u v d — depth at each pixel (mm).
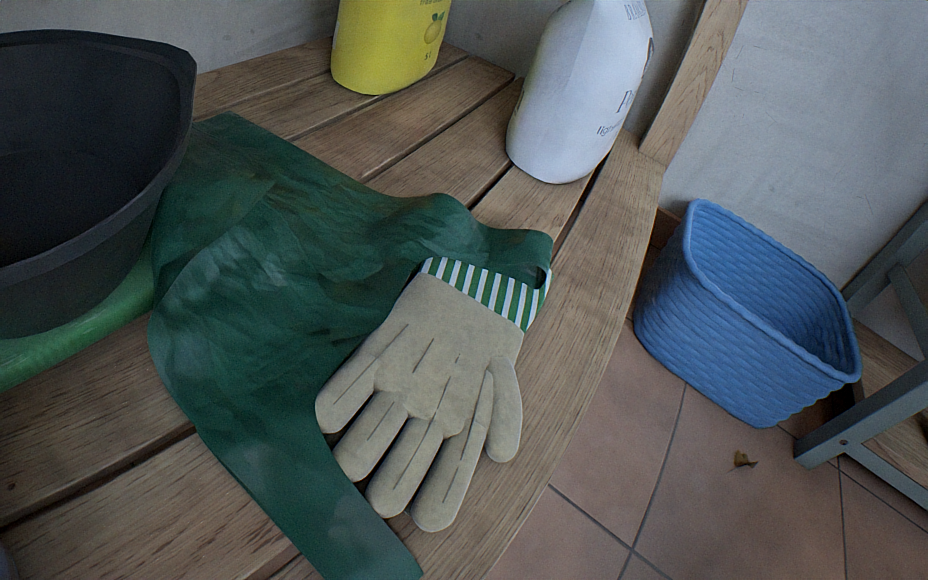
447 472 188
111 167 400
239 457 213
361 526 171
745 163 412
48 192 366
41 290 205
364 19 551
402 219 362
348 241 373
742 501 198
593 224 384
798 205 341
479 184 444
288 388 248
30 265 175
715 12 370
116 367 267
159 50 373
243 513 190
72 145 417
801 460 196
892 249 207
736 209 430
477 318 275
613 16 340
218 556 168
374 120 547
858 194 260
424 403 225
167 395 252
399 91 618
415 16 540
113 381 257
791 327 312
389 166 488
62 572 150
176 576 157
